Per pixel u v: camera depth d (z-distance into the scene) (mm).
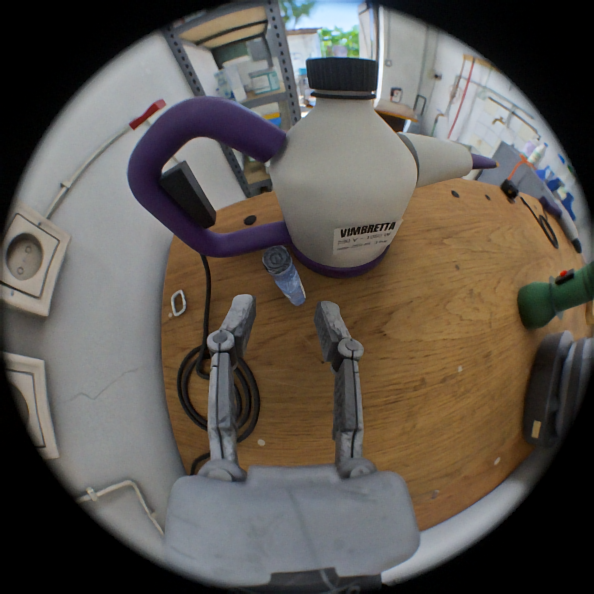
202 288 205
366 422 135
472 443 94
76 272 87
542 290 82
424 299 161
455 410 117
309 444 136
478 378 121
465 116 596
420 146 78
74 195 67
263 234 169
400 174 74
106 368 109
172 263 230
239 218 231
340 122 62
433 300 158
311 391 153
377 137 65
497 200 181
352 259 146
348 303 173
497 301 139
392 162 71
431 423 120
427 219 188
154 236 226
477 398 113
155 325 209
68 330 71
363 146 67
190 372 175
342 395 55
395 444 121
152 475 93
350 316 169
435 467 98
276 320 179
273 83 335
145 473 87
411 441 118
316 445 135
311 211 101
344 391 54
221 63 373
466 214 182
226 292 197
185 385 166
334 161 74
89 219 98
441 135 1069
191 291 207
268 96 367
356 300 172
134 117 108
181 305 203
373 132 63
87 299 101
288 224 143
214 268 211
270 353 170
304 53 2234
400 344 153
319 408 147
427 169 87
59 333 59
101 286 123
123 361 137
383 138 65
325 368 158
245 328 79
